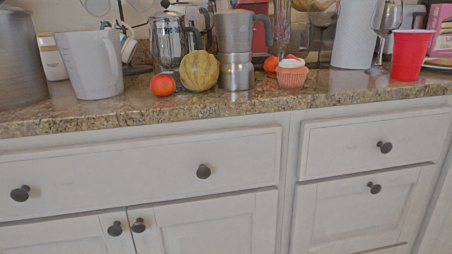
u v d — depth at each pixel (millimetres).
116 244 577
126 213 555
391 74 651
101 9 771
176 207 567
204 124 525
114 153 492
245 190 601
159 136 511
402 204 713
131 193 532
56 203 510
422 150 635
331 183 623
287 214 663
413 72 614
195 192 561
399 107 597
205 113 513
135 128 502
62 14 946
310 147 568
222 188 569
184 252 625
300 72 556
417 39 579
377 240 743
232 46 558
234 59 568
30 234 529
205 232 613
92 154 485
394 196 687
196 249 628
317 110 560
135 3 765
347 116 572
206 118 518
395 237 754
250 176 569
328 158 589
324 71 772
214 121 527
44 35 841
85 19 966
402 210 724
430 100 607
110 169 503
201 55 549
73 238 551
